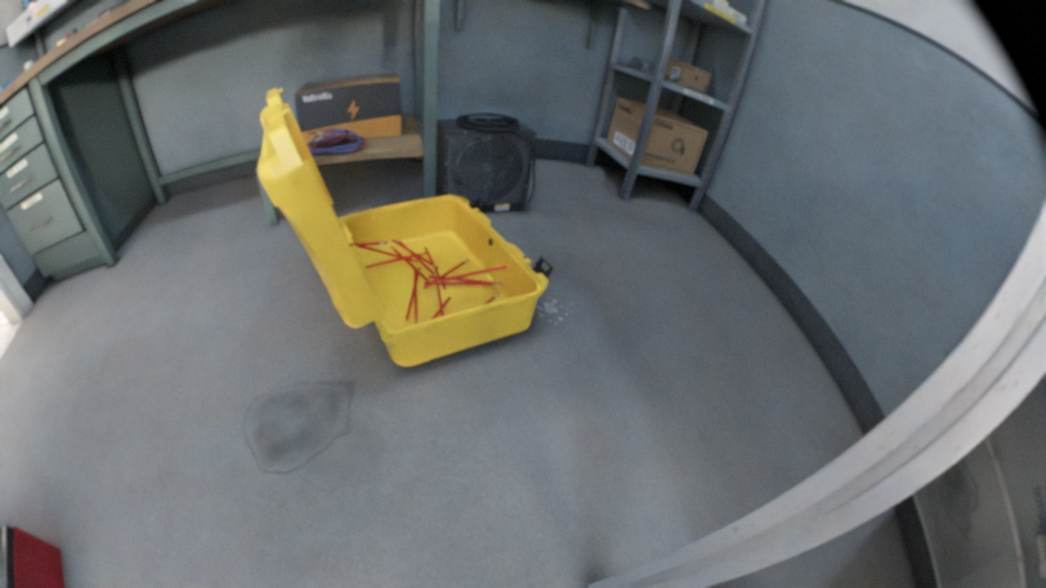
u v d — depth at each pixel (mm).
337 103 975
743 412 728
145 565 482
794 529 171
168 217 1259
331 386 739
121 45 700
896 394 546
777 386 783
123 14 390
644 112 1062
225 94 1104
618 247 1114
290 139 337
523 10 996
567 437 685
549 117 1415
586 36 1078
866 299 639
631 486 624
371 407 713
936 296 360
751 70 799
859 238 617
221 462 623
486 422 701
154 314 872
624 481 630
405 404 720
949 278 299
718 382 781
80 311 896
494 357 798
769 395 762
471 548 559
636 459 657
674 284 1014
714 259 1151
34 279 936
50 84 467
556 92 1311
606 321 886
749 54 744
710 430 697
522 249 1060
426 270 956
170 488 579
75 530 487
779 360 846
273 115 372
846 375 756
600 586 459
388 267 961
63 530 479
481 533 574
